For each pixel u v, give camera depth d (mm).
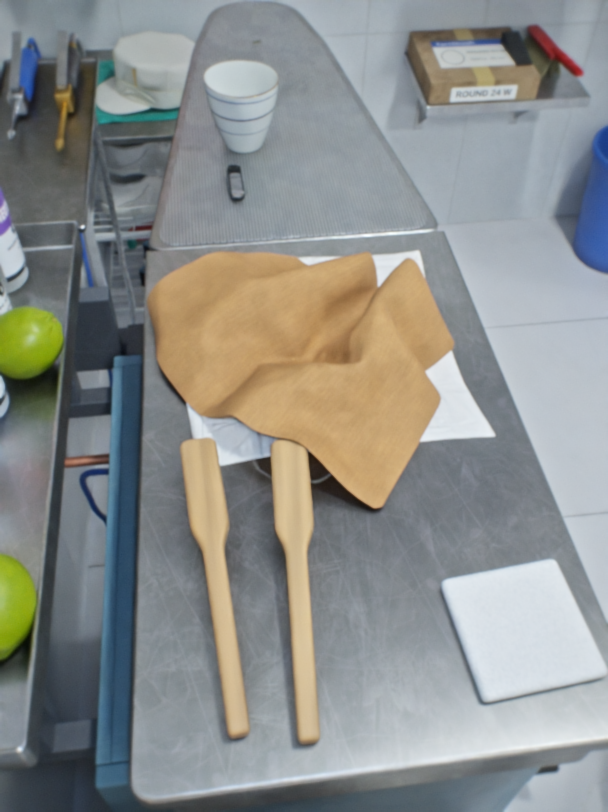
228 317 781
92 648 1564
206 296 802
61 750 673
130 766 557
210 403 770
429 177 2329
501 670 592
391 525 686
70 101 1131
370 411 737
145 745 565
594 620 632
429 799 798
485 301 2240
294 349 803
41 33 1707
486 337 839
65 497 1522
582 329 2172
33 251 848
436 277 900
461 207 2428
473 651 602
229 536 677
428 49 1924
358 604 638
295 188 1007
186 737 569
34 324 691
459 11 1970
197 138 1079
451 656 611
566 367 2078
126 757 646
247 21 1307
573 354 2109
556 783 1418
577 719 582
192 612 631
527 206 2458
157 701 585
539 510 699
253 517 689
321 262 824
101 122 1696
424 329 781
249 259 844
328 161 1048
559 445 1910
